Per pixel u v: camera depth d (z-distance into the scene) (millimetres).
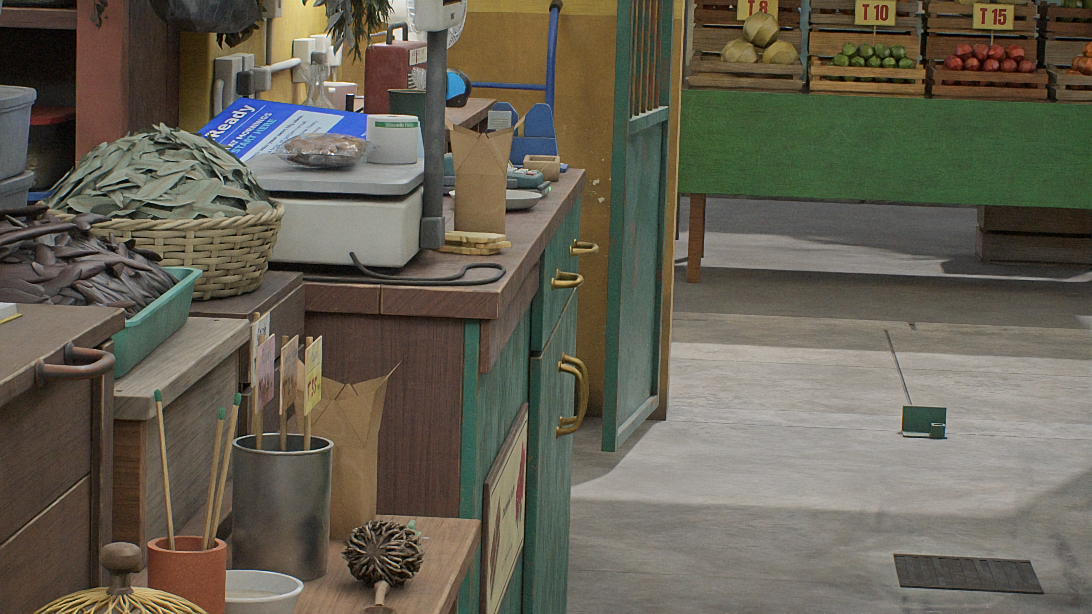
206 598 2144
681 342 9085
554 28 7354
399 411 3341
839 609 5574
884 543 6191
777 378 8421
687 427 7545
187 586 2136
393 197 3434
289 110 4047
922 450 7324
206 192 2952
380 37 7553
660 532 6227
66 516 2223
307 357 2455
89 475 2298
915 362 8828
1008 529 6382
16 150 3110
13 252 2551
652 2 7180
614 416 6878
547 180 4701
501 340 3488
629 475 6860
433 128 3504
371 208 3355
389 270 3384
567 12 7507
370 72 5057
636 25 7498
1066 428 7727
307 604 2409
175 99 4512
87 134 4134
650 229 7346
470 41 7536
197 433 2649
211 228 2932
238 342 2797
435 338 3325
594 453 7129
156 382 2456
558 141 7557
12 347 2121
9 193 3077
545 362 4207
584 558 5946
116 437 2402
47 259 2533
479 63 7543
